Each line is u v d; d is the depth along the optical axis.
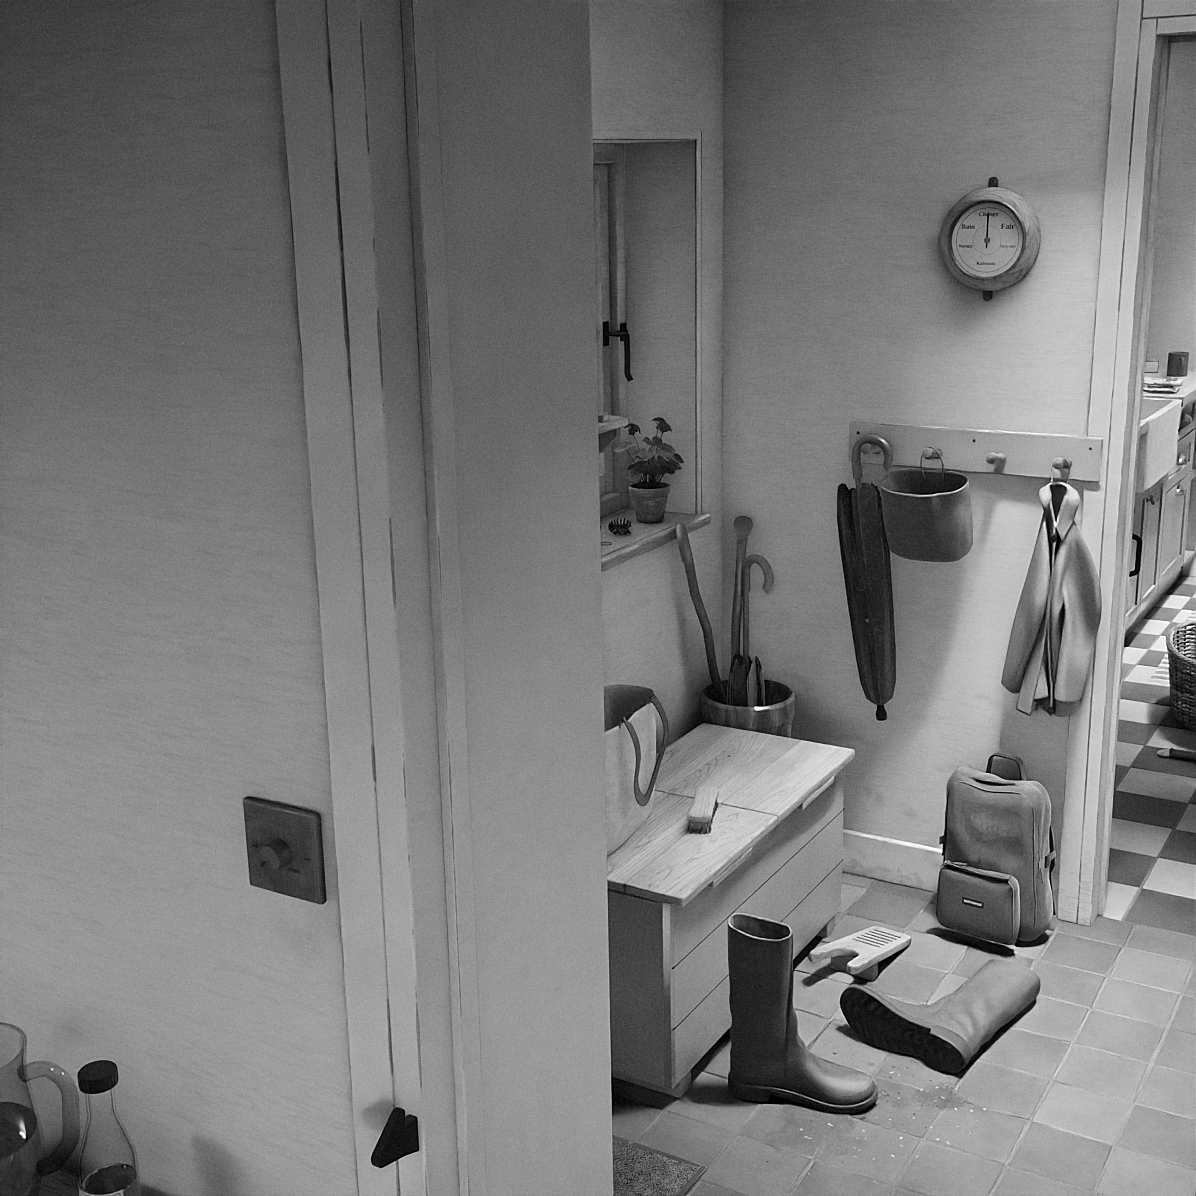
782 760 3.621
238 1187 1.539
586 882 1.568
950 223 3.529
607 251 3.812
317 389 1.228
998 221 3.479
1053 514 3.495
